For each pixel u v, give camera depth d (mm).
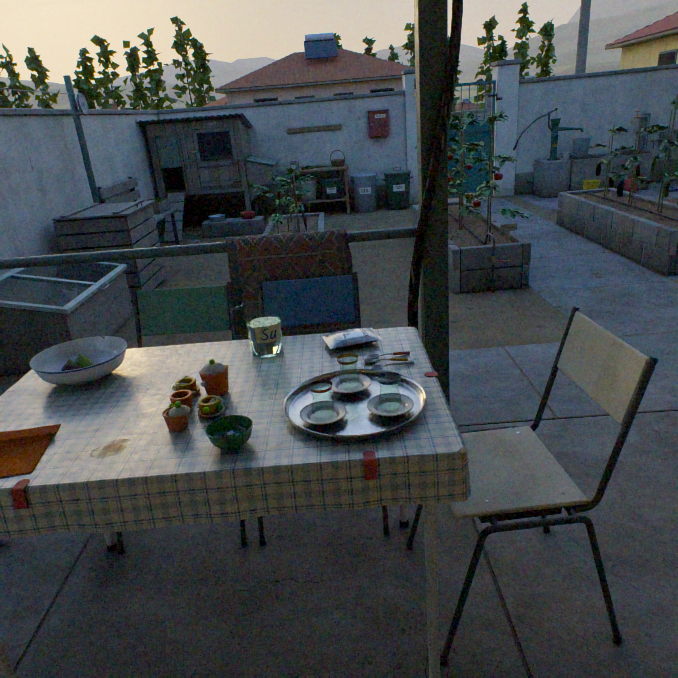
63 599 1912
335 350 1748
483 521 1541
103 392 1597
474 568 1466
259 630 1731
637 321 3745
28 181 4678
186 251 2270
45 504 1208
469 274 4520
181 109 8292
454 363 3361
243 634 1722
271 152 8547
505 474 1598
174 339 4101
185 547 2090
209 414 1408
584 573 1840
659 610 1696
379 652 1631
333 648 1654
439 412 1350
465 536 2029
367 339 1744
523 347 3498
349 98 8286
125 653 1698
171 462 1240
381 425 1309
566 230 6338
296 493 1211
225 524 2188
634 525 2023
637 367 1386
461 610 1513
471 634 1663
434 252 2262
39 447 1340
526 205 7963
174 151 7626
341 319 2259
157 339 4128
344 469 1194
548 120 8187
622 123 8510
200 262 6260
